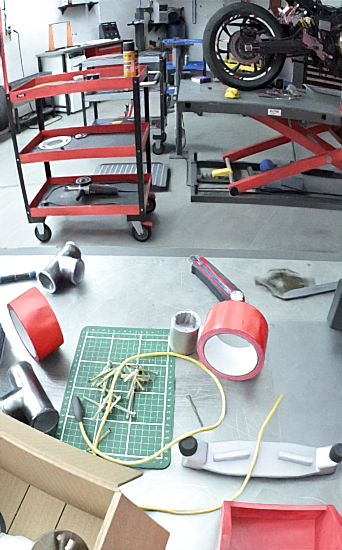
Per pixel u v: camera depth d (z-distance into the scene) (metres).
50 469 0.304
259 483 0.414
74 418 0.487
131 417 0.492
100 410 0.488
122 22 5.393
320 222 2.322
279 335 0.607
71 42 4.258
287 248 2.089
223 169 2.690
